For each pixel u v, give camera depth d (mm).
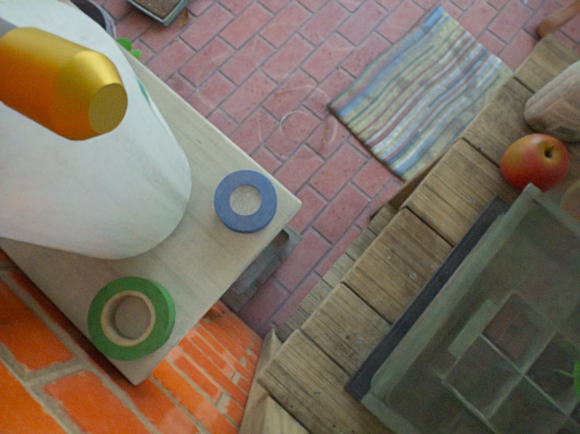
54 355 251
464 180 435
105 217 213
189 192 320
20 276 306
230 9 1481
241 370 635
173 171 269
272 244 852
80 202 183
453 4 1520
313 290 1040
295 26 1474
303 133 1384
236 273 317
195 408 358
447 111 1414
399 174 1354
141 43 1442
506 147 445
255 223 312
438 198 429
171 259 317
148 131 215
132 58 354
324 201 1334
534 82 464
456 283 347
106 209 207
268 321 1249
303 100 1413
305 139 1382
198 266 317
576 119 400
